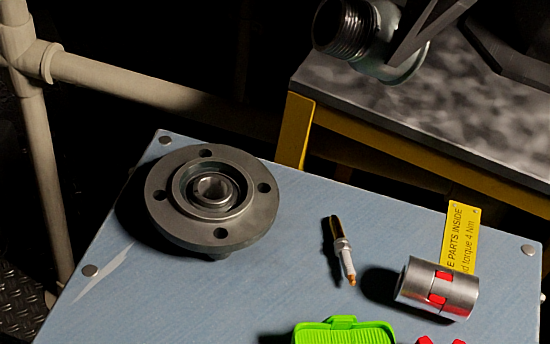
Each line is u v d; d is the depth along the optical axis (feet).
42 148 3.518
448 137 2.079
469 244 1.883
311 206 1.918
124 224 1.813
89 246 1.759
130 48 6.717
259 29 5.564
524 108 2.204
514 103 2.215
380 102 2.152
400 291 1.657
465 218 1.943
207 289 1.710
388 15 1.128
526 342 1.703
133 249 1.765
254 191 1.802
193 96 2.918
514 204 2.127
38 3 7.035
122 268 1.724
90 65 2.978
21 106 3.274
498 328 1.721
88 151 5.787
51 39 5.144
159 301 1.674
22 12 2.857
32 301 4.820
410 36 1.080
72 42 6.688
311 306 1.708
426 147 2.132
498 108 2.191
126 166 5.721
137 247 1.770
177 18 7.107
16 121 5.550
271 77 6.647
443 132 2.091
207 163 1.834
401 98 2.175
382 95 2.175
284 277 1.756
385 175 2.855
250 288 1.724
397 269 1.808
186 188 1.795
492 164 2.050
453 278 1.643
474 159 2.068
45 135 3.467
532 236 5.671
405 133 2.124
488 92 2.238
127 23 6.968
